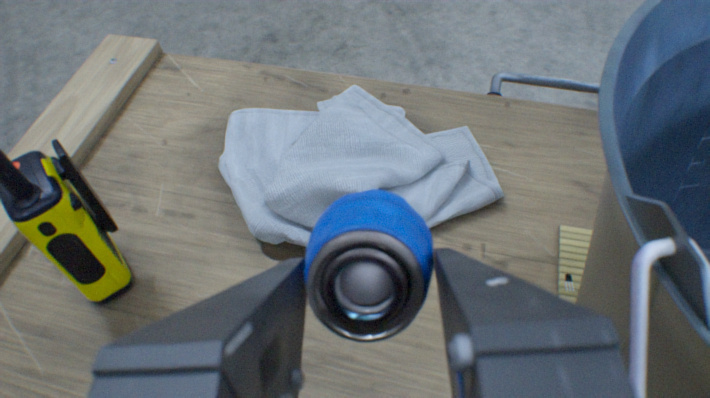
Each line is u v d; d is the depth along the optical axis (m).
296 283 0.171
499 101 0.562
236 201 0.462
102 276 0.412
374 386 0.393
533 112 0.550
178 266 0.464
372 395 0.389
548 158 0.513
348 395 0.390
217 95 0.593
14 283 0.463
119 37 0.639
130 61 0.610
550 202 0.482
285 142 0.525
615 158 0.198
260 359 0.121
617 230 0.226
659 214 0.167
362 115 0.483
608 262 0.246
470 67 1.707
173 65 0.629
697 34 0.285
